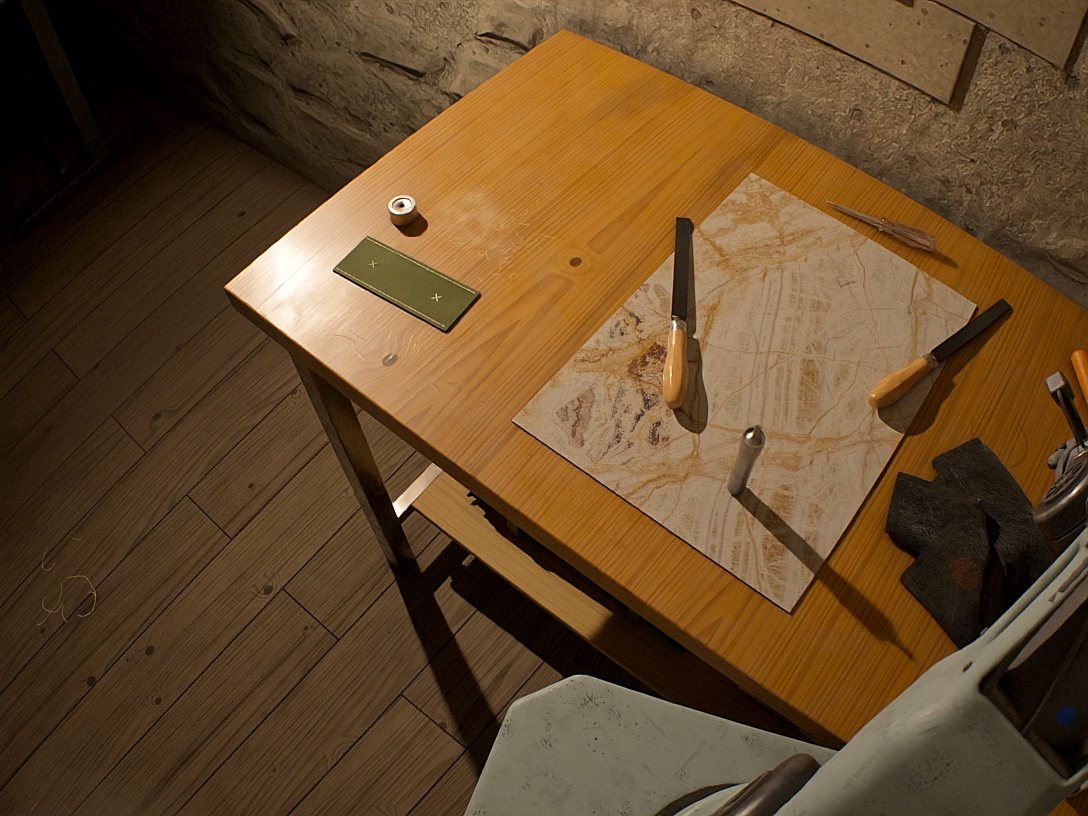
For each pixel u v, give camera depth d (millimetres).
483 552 1449
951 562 714
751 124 1048
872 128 979
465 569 1645
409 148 1035
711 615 729
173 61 2216
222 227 2129
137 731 1474
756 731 612
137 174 2268
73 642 1565
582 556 761
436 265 934
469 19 1323
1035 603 294
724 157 1015
